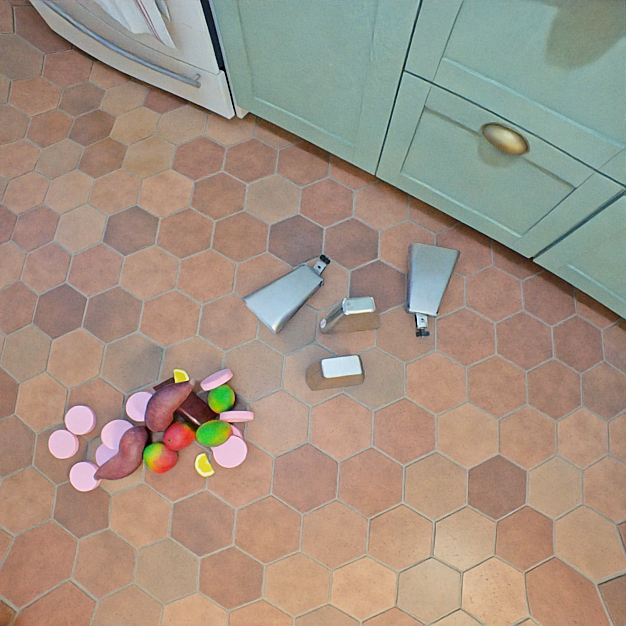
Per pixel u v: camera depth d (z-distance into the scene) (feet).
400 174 3.221
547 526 3.012
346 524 3.036
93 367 3.342
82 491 3.079
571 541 2.981
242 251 3.617
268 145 3.911
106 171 3.841
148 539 2.992
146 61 3.313
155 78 3.710
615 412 3.245
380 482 3.116
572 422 3.228
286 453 3.171
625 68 1.684
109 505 3.057
